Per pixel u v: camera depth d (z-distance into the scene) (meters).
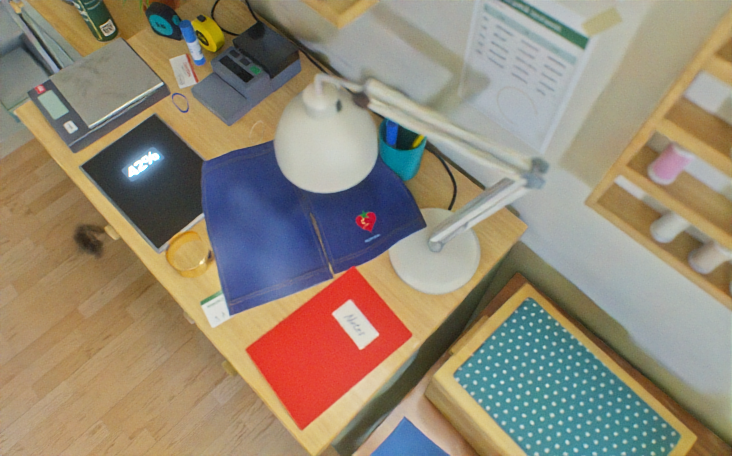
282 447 1.550
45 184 1.978
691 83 0.498
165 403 1.610
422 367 1.226
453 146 0.581
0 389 1.633
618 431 0.718
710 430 0.880
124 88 0.980
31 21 1.524
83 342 1.699
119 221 0.890
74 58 1.378
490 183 0.921
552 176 0.784
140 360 1.671
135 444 1.557
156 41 1.083
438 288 0.810
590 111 0.649
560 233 0.864
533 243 0.946
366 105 0.567
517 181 0.589
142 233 0.870
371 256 0.849
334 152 0.633
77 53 1.269
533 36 0.637
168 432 1.571
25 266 1.824
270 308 0.817
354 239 0.868
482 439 0.777
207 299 0.824
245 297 0.820
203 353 1.680
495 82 0.741
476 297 1.091
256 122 0.980
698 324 0.759
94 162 0.936
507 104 0.752
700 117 0.523
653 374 0.936
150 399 1.616
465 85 0.794
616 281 0.837
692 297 0.732
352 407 0.749
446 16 0.728
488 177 0.913
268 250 0.858
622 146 0.648
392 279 0.838
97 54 1.020
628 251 0.768
